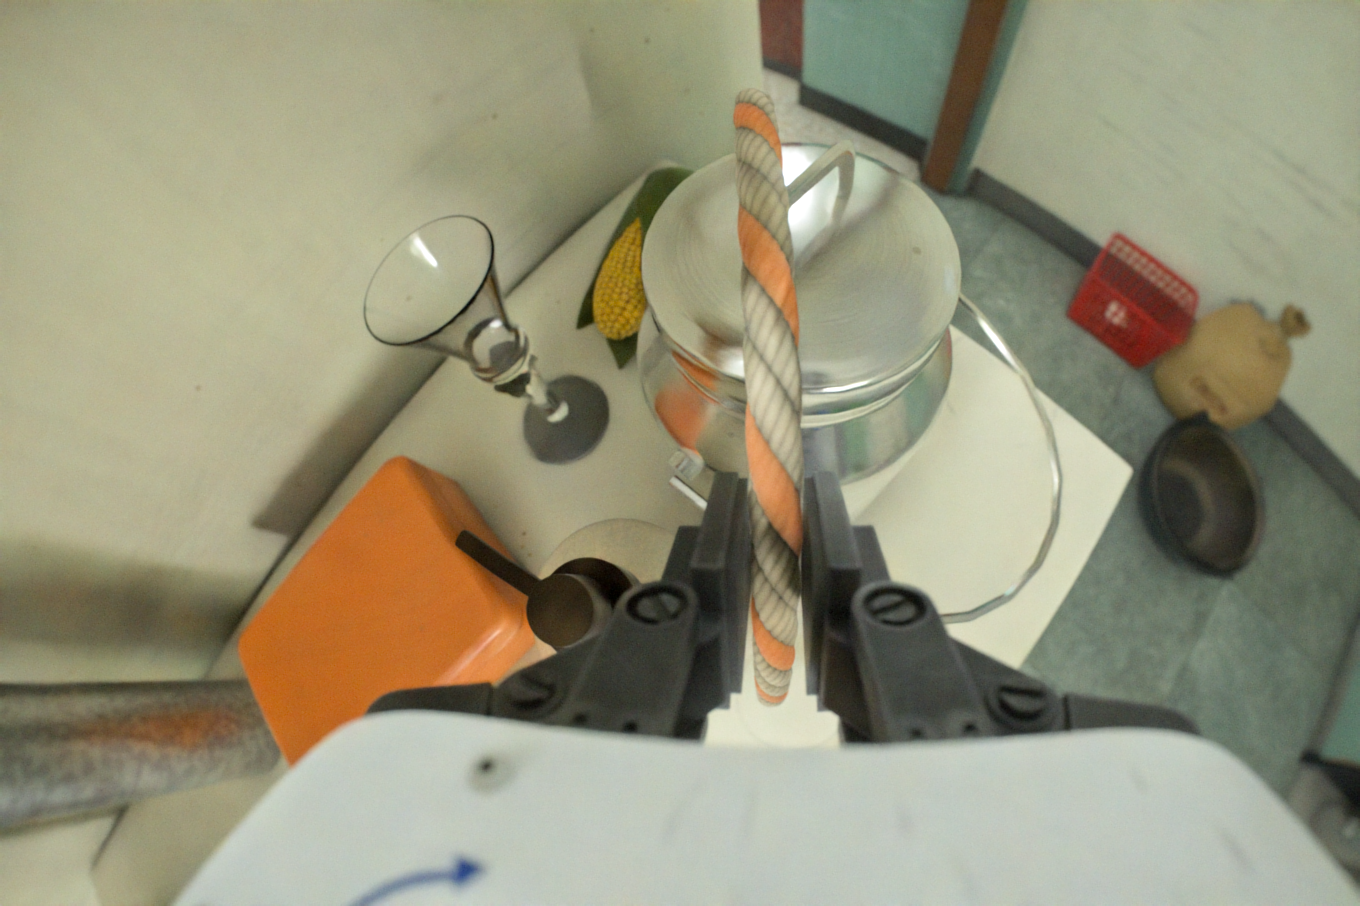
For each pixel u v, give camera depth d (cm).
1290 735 79.4
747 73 40.6
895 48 116.4
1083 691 96.2
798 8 134.4
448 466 33.7
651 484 31.3
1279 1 43.7
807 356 12.6
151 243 16.0
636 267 29.8
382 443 35.2
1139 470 108.5
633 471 31.7
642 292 30.1
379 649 23.8
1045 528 27.0
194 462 24.2
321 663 24.0
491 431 34.0
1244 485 92.2
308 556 26.1
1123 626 98.6
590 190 37.8
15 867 20.2
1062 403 116.9
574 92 30.0
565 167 34.3
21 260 11.4
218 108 15.0
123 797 16.9
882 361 12.5
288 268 23.1
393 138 23.2
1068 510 27.1
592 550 17.0
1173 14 59.7
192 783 21.5
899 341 12.5
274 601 25.6
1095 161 100.2
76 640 20.9
